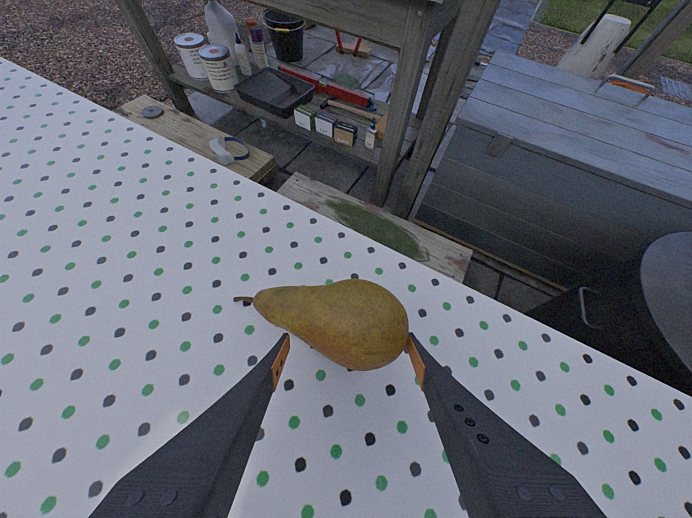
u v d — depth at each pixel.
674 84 2.238
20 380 0.198
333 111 1.309
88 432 0.185
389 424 0.199
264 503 0.172
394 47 0.752
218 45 1.251
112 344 0.215
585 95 0.871
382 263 0.271
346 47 2.110
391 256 0.276
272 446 0.188
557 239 0.912
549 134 0.742
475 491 0.091
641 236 0.764
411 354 0.180
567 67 1.653
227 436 0.103
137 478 0.087
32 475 0.172
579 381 0.224
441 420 0.124
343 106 1.295
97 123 0.353
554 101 0.838
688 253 0.543
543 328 0.246
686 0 1.461
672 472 0.195
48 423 0.186
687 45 2.710
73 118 0.355
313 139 1.199
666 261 0.534
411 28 0.676
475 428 0.107
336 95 1.336
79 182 0.299
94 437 0.184
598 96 0.874
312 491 0.177
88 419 0.188
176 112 1.345
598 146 0.728
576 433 0.204
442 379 0.139
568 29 2.720
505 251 1.079
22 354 0.207
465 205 0.998
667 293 0.494
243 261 0.261
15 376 0.199
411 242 1.079
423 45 0.691
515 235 0.990
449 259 1.049
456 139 0.815
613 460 0.197
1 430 0.182
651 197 0.676
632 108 0.848
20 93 0.375
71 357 0.208
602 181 0.704
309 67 1.981
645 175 0.676
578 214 0.807
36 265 0.245
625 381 0.227
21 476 0.171
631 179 0.665
